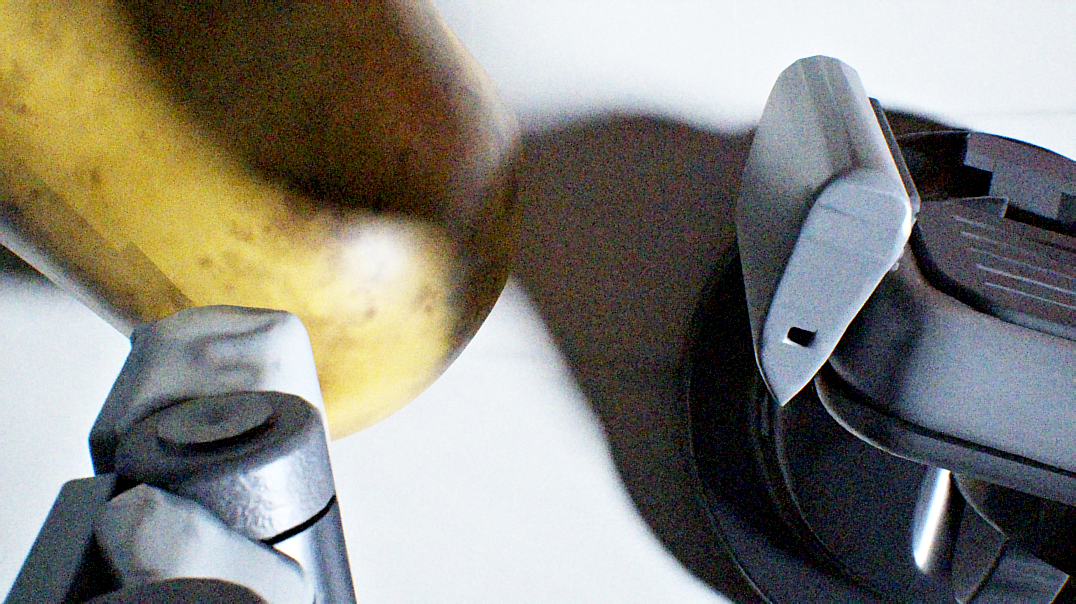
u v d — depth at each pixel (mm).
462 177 234
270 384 133
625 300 297
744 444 288
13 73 220
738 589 297
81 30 222
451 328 240
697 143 298
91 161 221
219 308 143
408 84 232
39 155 223
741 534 289
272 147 222
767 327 190
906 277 197
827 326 190
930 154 291
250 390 127
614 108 297
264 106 223
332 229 223
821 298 188
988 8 301
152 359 136
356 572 294
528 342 296
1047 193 287
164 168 221
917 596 282
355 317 228
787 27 299
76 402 292
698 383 289
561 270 297
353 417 241
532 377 296
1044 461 193
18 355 291
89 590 110
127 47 223
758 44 299
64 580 107
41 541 112
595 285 297
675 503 297
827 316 189
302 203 222
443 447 295
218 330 138
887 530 278
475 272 239
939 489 279
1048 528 202
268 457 117
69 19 221
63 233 228
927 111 301
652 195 298
